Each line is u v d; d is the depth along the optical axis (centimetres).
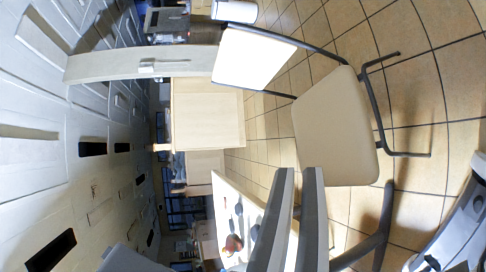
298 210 128.3
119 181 440.1
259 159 241.6
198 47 257.8
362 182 46.1
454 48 31.0
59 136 188.9
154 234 747.8
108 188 358.2
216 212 129.7
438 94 43.8
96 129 326.8
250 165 276.4
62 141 196.5
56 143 171.0
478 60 20.1
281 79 177.2
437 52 40.3
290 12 147.3
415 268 31.7
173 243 835.5
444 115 41.7
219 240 127.8
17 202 78.6
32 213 100.4
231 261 89.1
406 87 60.2
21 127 104.6
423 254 31.8
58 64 166.2
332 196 112.8
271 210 5.9
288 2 147.5
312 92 69.0
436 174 44.6
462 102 32.1
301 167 78.4
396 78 65.1
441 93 42.2
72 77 197.8
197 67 255.0
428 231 42.0
